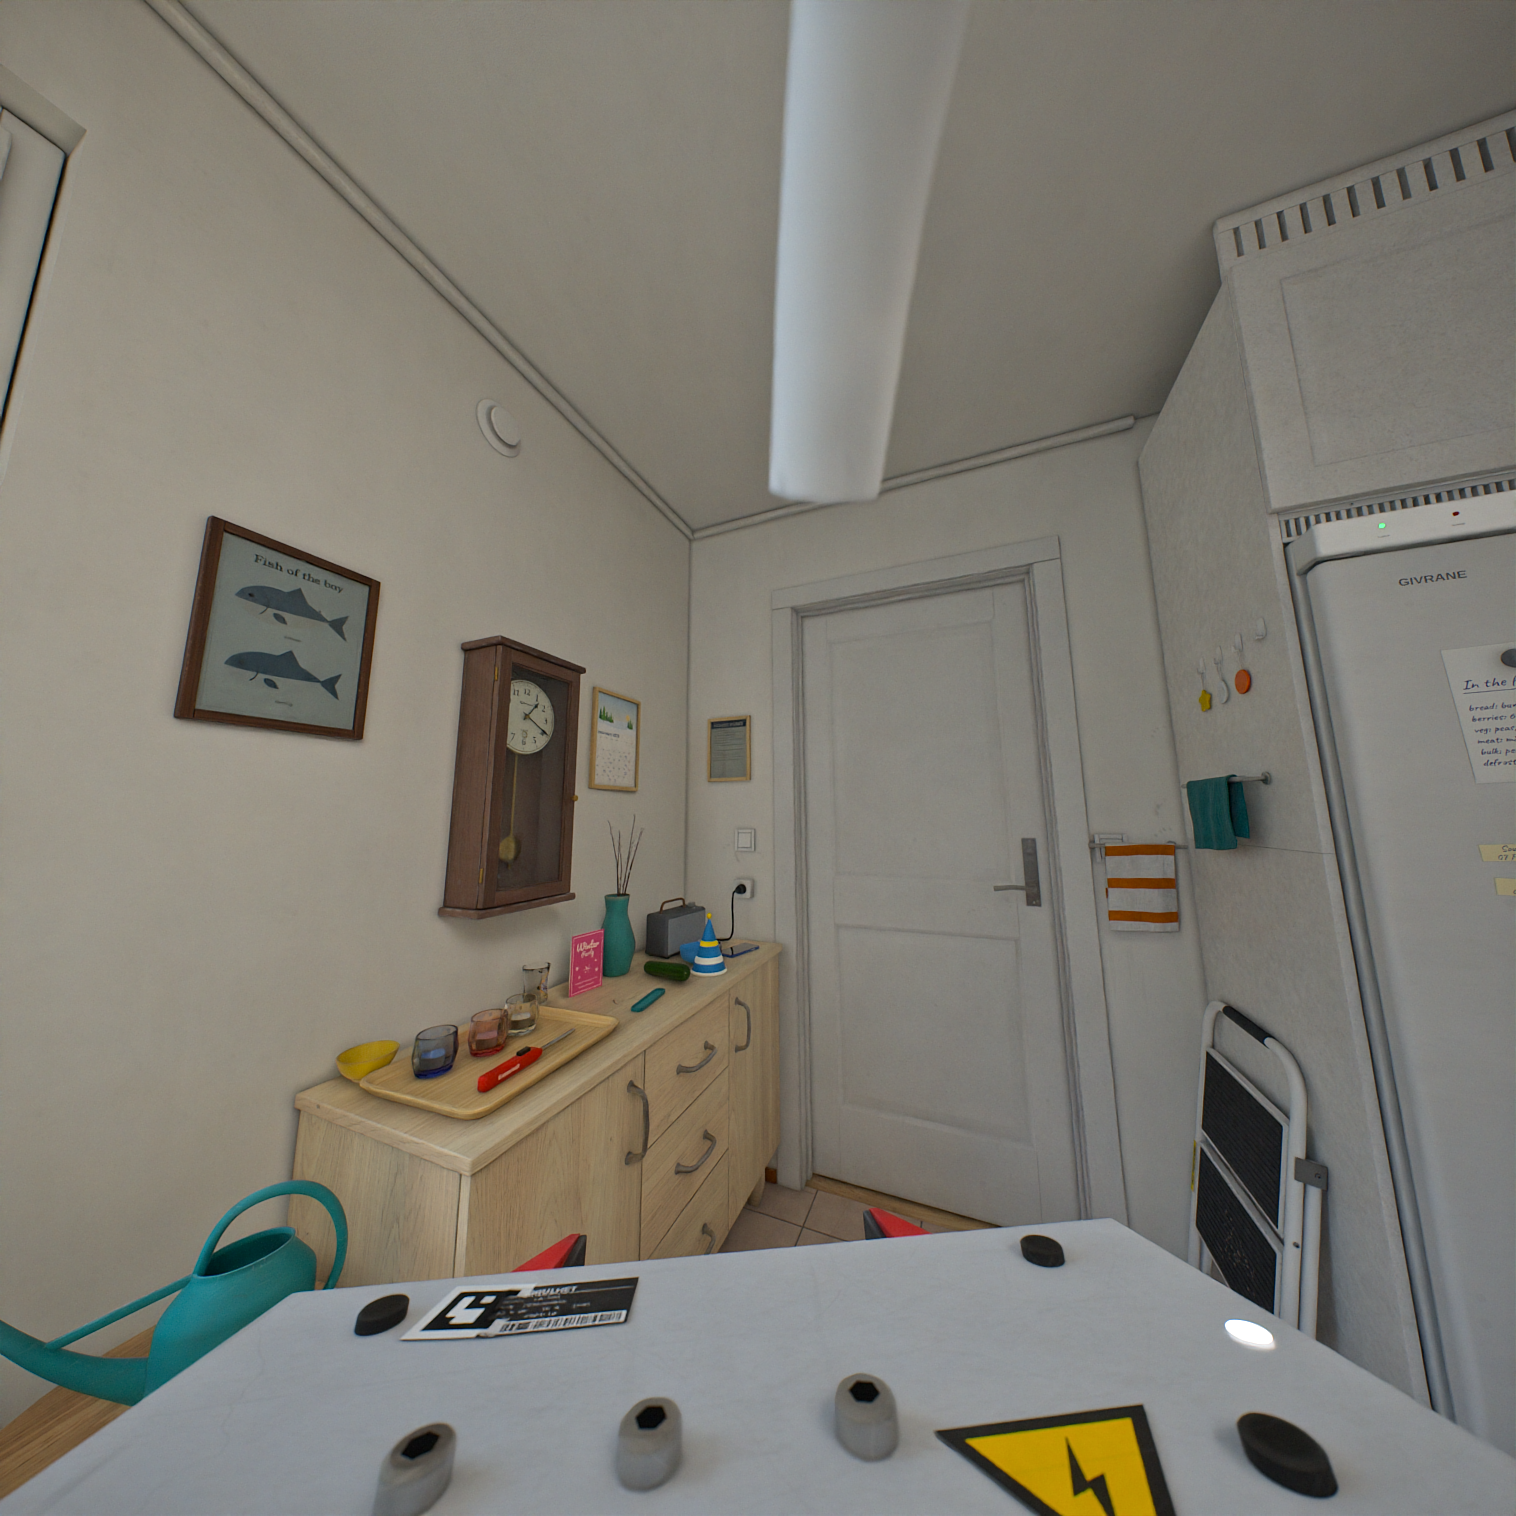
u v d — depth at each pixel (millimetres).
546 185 975
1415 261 888
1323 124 896
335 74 828
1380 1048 784
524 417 1360
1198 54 812
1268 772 985
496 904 1052
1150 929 1335
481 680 1114
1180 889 1368
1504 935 709
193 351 763
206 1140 724
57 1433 502
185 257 761
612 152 928
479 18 771
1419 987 734
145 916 684
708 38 792
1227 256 1022
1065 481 1621
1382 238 910
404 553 1039
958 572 1705
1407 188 925
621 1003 1193
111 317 689
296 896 838
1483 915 719
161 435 726
